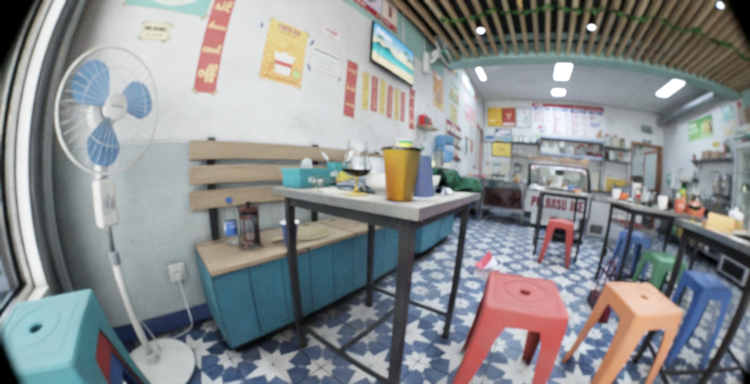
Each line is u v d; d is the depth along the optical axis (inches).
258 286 33.20
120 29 14.20
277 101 46.44
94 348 5.22
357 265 54.04
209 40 29.84
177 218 32.11
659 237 96.02
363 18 62.82
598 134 150.53
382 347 37.39
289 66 46.64
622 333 15.75
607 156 143.46
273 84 44.58
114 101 13.09
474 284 62.29
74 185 14.35
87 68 7.73
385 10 70.67
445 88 125.41
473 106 182.33
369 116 73.54
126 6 12.87
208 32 29.01
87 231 16.92
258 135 44.35
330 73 57.19
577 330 34.82
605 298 22.49
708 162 43.94
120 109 14.35
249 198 42.81
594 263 69.40
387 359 34.29
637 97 99.70
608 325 32.75
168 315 29.73
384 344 38.25
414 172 19.74
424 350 36.54
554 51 81.61
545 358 18.80
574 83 126.76
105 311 18.44
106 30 11.84
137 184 24.99
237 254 32.95
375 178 24.53
